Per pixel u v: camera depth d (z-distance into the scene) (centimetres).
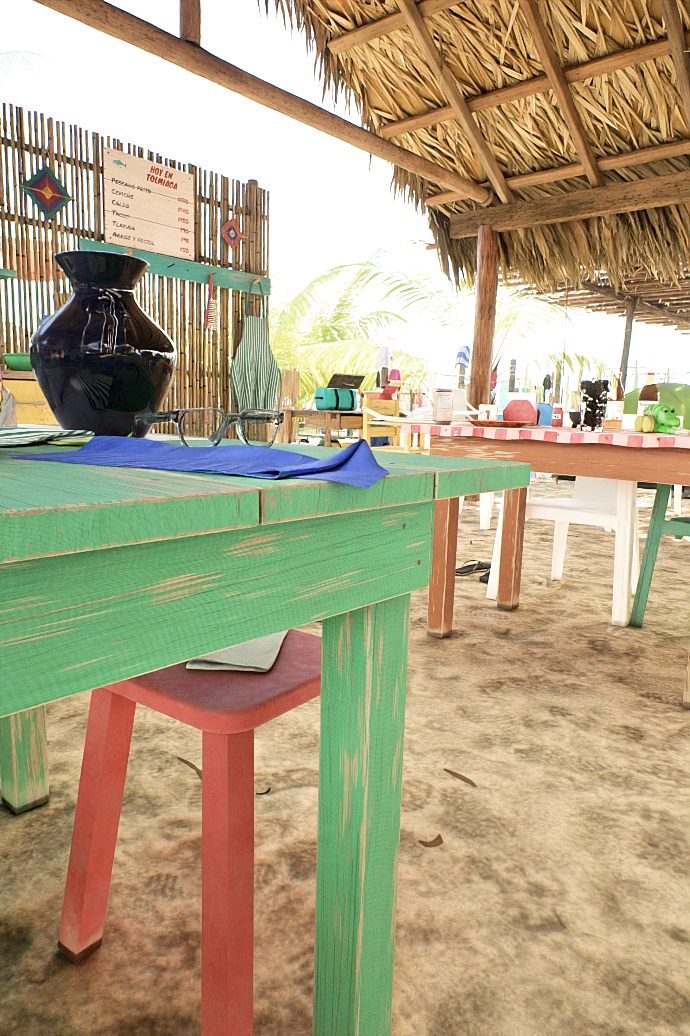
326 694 73.4
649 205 486.3
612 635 254.3
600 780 153.4
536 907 113.2
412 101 522.1
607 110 468.0
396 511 65.5
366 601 63.8
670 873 122.8
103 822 97.4
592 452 199.6
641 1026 92.0
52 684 41.6
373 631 68.6
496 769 156.8
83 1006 92.8
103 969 98.8
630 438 185.6
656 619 276.6
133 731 170.6
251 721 80.9
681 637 254.0
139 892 114.2
